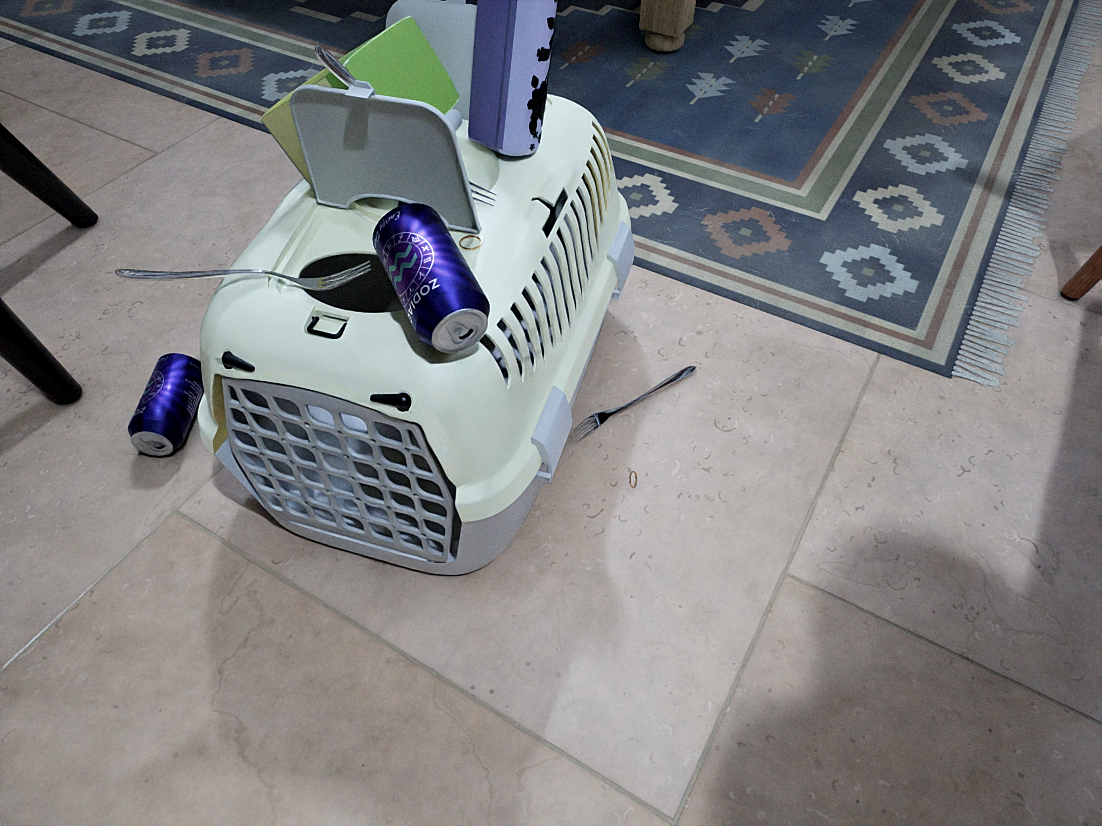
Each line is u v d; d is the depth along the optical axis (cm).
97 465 87.7
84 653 73.0
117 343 100.8
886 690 70.3
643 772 65.8
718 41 157.7
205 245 114.5
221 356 62.5
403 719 68.8
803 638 73.6
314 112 61.5
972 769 65.8
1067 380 95.6
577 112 82.5
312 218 69.4
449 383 59.3
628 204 119.9
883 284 107.0
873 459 87.7
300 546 80.5
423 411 59.4
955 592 76.7
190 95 143.8
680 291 107.1
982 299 105.3
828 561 79.1
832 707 69.3
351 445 89.1
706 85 145.3
